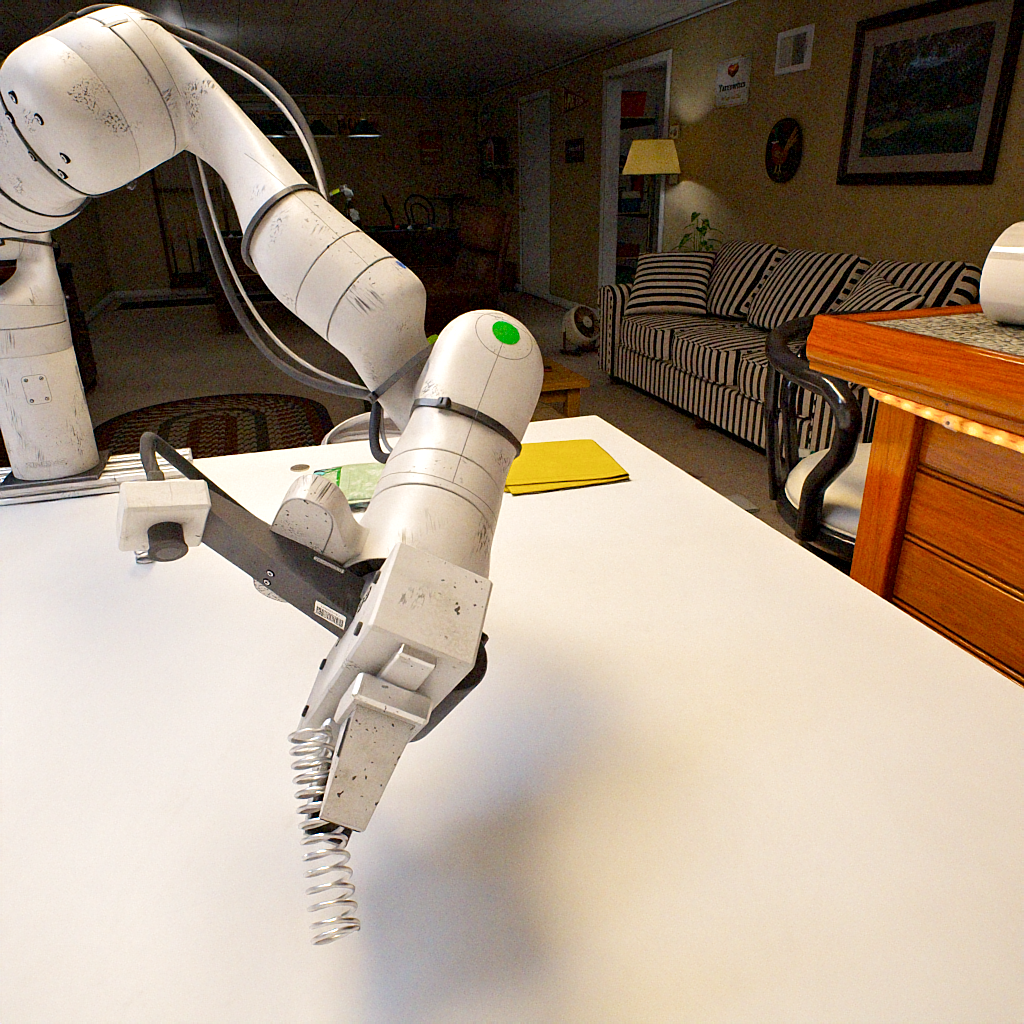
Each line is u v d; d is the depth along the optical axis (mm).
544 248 8280
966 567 733
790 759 481
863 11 3813
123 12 497
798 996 342
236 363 5736
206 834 434
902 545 805
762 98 4612
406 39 5853
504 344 460
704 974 352
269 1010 340
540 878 402
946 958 357
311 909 291
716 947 364
